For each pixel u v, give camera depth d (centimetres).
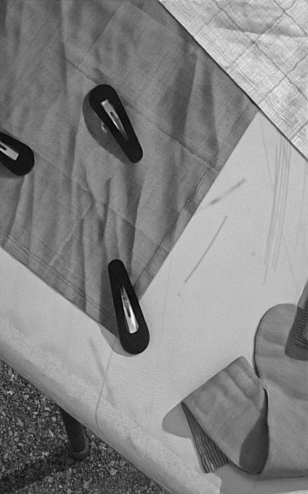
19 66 111.8
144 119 110.0
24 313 104.6
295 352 103.3
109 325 104.2
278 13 113.3
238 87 111.0
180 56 112.0
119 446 101.9
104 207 107.5
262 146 109.4
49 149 109.2
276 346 103.4
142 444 101.1
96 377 102.9
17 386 178.5
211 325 104.3
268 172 108.6
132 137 109.0
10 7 113.6
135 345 103.4
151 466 100.9
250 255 106.2
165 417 101.8
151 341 103.8
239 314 104.6
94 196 107.8
